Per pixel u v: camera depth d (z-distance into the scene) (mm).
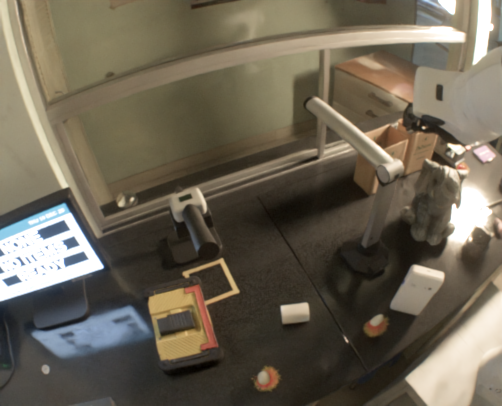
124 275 838
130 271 847
